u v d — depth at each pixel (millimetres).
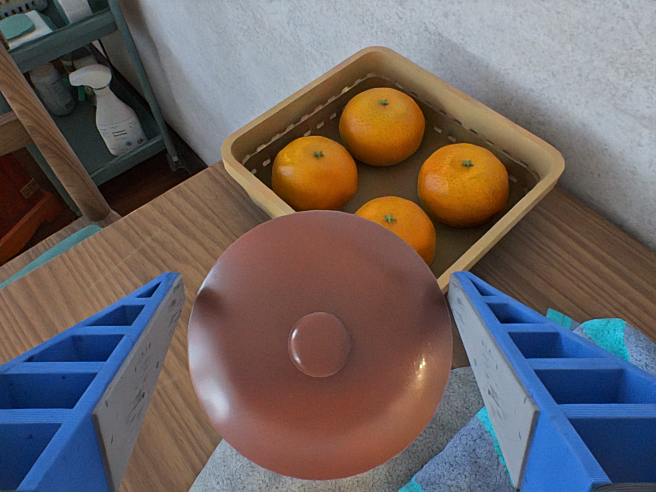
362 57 404
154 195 1310
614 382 101
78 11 960
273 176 362
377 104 380
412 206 331
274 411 135
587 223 379
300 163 350
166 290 132
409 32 452
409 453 272
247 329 138
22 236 1209
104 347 112
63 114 1351
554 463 84
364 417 135
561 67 355
